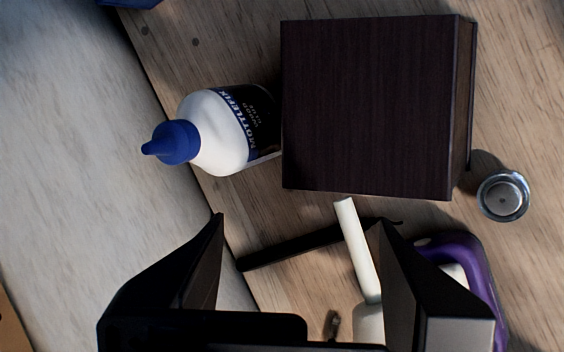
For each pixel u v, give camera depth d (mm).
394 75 364
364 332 325
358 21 366
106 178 485
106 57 549
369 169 381
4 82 436
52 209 426
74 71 504
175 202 548
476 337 175
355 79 374
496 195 432
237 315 173
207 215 582
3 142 413
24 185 414
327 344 160
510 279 466
